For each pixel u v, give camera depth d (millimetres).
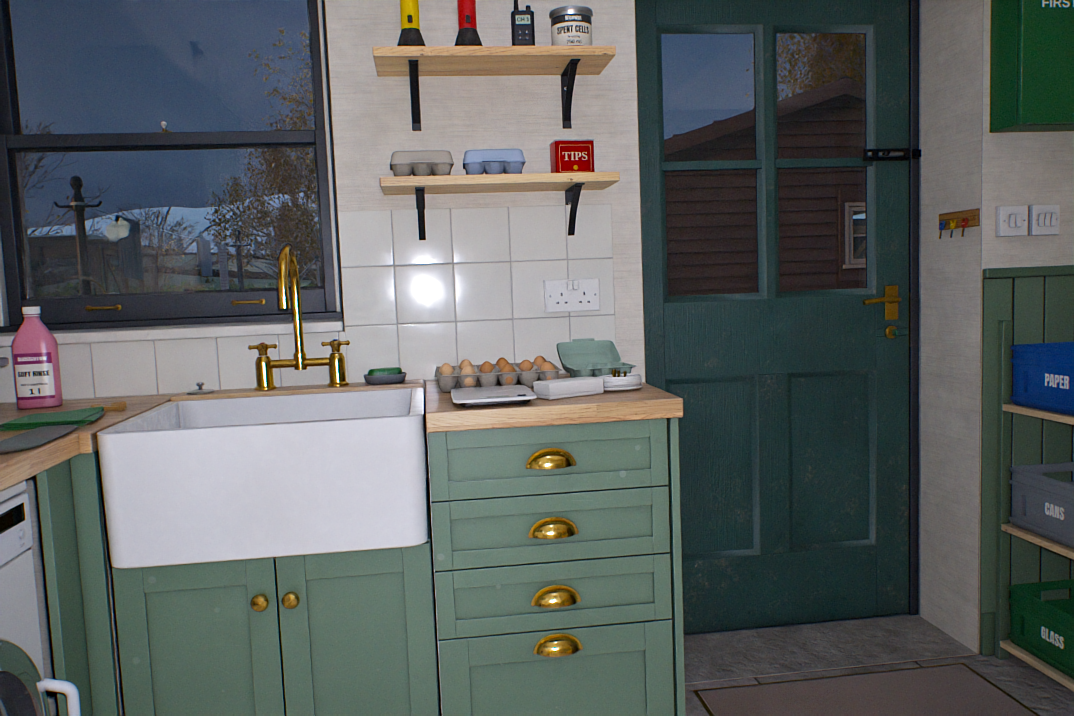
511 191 2268
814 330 2769
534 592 1788
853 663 2559
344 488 1672
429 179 2059
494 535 1766
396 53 2024
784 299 2746
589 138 2302
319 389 2149
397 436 1675
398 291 2264
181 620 1698
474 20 2121
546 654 1771
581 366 2175
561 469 1773
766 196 2709
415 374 2288
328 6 2185
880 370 2810
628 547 1799
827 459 2828
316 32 2534
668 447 1801
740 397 2769
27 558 1503
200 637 1705
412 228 2254
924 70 2706
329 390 2152
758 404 2766
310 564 1714
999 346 2469
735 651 2674
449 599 1757
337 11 2189
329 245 2542
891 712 2258
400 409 2150
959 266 2581
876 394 2816
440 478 1733
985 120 2446
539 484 1762
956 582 2678
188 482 1631
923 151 2734
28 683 1393
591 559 1794
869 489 2856
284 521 1663
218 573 1692
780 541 2817
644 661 1834
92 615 1661
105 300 2473
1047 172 2485
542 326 2322
